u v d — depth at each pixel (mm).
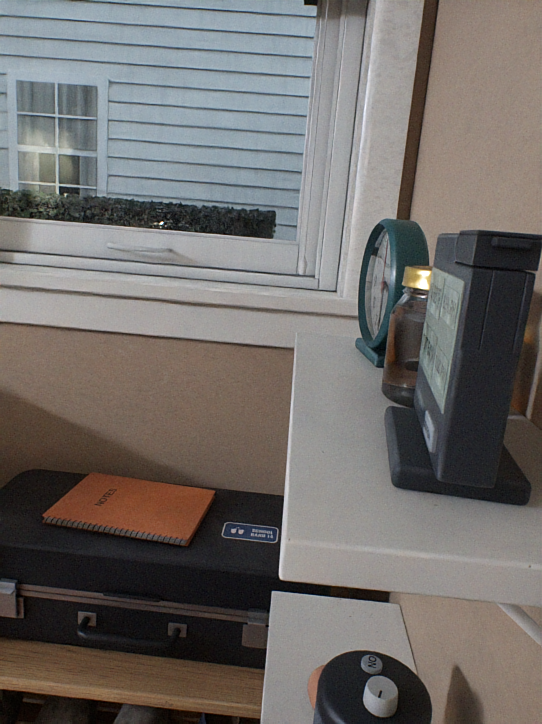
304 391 417
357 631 677
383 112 872
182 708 745
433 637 576
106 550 774
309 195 911
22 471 1071
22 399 1036
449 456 246
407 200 917
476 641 458
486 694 428
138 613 783
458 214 628
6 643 810
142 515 850
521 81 473
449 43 749
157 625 785
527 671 365
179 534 807
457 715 486
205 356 997
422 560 215
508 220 473
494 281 227
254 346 988
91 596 781
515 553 220
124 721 882
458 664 495
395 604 732
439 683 543
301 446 311
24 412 1042
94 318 978
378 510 246
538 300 400
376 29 850
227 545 811
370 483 272
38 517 842
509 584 216
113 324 979
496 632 420
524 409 407
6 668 766
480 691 440
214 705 741
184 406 1022
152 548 788
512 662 388
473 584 216
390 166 890
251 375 1001
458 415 241
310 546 217
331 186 991
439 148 751
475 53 620
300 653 634
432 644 577
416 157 901
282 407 1011
